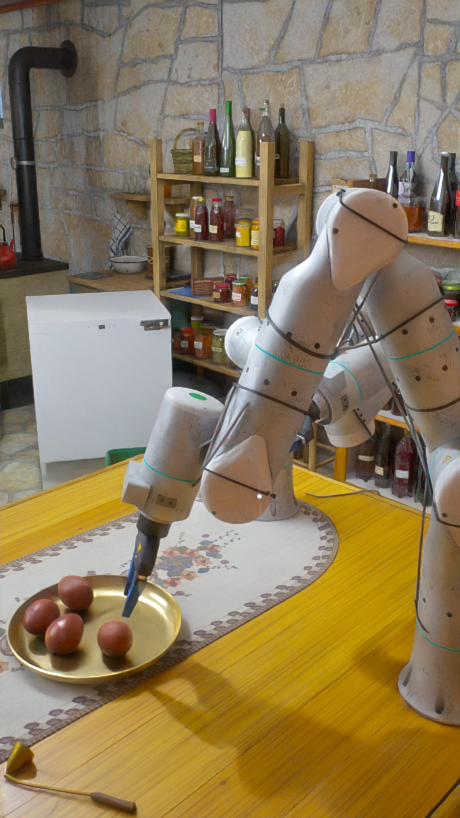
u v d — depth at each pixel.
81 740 1.154
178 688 1.262
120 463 2.086
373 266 0.996
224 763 1.113
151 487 1.213
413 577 1.570
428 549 1.153
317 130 3.480
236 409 1.080
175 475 1.201
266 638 1.385
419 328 1.082
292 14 3.430
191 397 1.202
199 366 4.386
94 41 4.449
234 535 1.725
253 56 3.642
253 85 3.682
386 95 3.190
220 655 1.341
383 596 1.507
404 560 1.630
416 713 1.208
